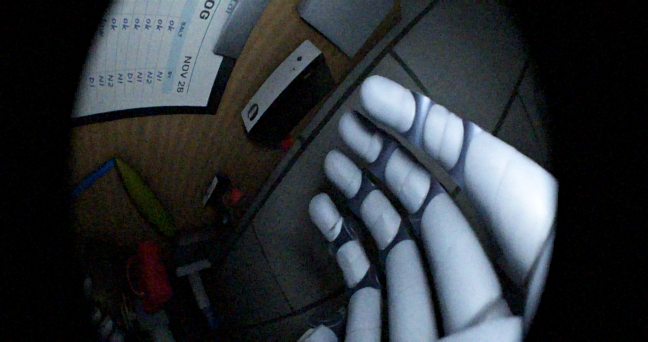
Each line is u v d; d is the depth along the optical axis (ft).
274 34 0.472
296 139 1.098
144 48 0.166
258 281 1.387
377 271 0.224
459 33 0.454
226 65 0.440
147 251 0.603
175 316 1.686
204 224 1.067
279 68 0.575
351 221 0.276
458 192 0.598
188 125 0.494
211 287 2.112
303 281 1.119
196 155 0.625
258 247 1.348
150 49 0.186
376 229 0.219
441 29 0.530
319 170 1.027
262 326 1.436
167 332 0.779
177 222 0.806
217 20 0.298
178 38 0.244
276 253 1.240
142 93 0.242
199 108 0.478
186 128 0.494
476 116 0.494
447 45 0.533
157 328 0.685
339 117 0.947
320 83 0.632
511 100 0.282
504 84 0.302
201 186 0.786
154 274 0.582
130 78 0.173
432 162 0.683
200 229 1.028
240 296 1.599
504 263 0.293
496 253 0.381
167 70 0.280
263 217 1.294
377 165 0.206
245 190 1.142
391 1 0.477
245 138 0.788
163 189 0.567
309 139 1.055
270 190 1.241
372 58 0.814
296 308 1.168
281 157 1.142
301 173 1.094
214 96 0.494
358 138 0.208
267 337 1.415
